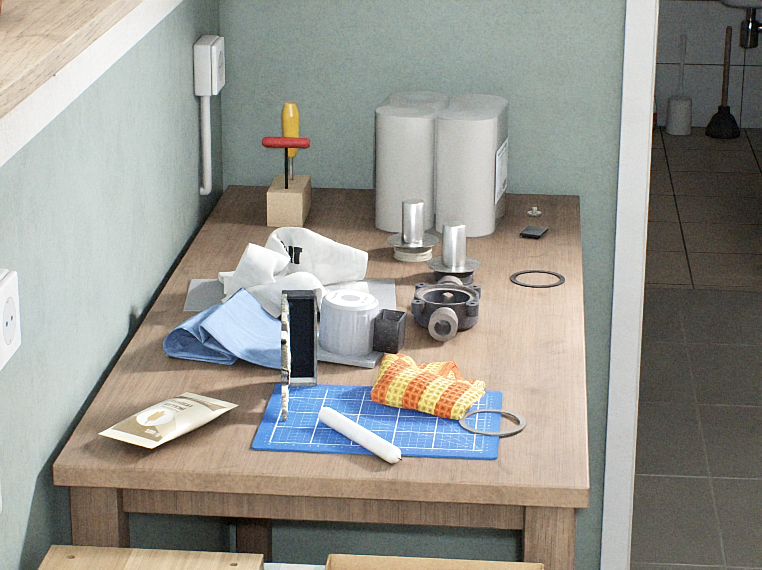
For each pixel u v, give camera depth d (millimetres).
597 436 3624
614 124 3434
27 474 2239
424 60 3428
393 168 3182
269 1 3419
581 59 3403
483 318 2805
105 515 2319
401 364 2493
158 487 2287
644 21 3358
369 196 3431
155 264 2941
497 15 3391
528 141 3458
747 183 6822
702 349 5187
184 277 2980
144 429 2339
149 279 2900
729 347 5203
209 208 3401
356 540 3736
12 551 2186
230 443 2356
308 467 2288
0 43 1458
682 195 6666
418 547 3729
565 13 3380
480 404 2476
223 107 3488
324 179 3513
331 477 2264
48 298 2308
